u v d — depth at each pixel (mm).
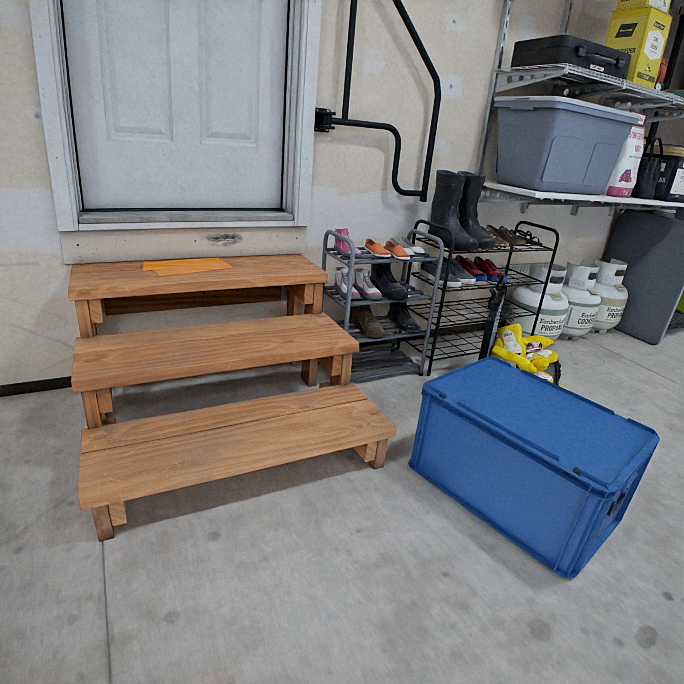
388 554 1208
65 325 1707
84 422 1609
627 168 2182
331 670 921
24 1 1268
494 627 1035
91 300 1440
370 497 1399
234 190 1876
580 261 2918
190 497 1333
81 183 1619
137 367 1327
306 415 1480
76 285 1425
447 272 1945
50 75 1350
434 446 1441
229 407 1485
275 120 1831
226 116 1745
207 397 1832
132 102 1586
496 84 2065
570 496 1114
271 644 961
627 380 2292
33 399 1706
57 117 1404
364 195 2044
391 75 1867
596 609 1091
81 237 1601
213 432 1356
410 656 961
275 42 1708
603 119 1934
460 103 2063
